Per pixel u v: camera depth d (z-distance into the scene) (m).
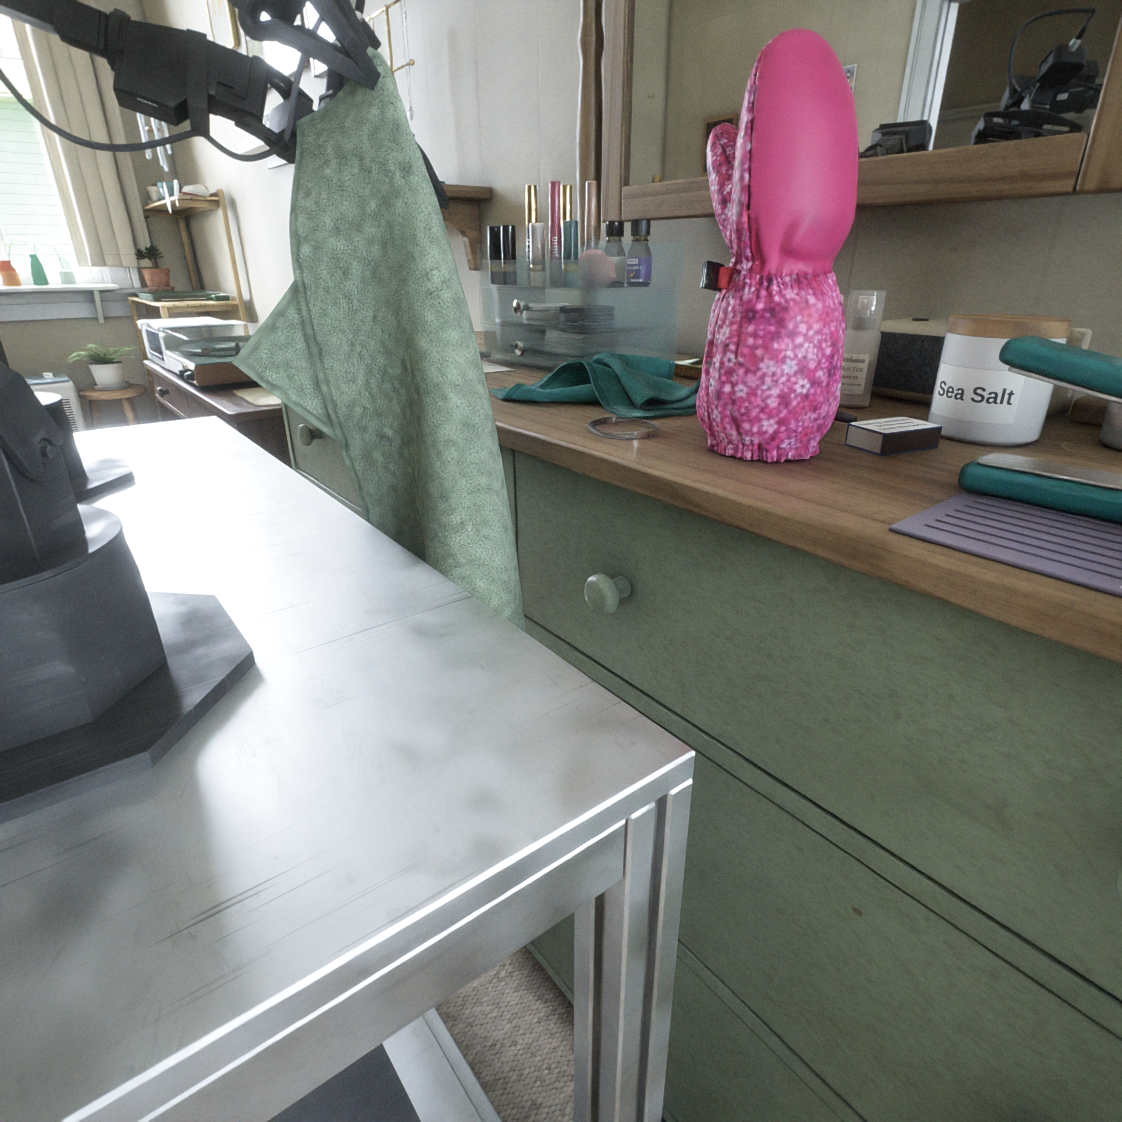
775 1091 0.563
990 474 0.391
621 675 0.586
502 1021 0.928
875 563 0.351
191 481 0.684
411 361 0.475
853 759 0.417
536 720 0.328
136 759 0.293
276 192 2.222
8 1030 0.197
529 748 0.309
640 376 0.678
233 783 0.289
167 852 0.255
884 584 0.372
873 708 0.397
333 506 0.613
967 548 0.329
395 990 0.238
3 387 0.274
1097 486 0.358
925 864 0.396
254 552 0.517
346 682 0.358
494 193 1.321
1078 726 0.314
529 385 0.751
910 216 0.750
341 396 0.521
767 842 0.496
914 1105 0.449
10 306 2.921
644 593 0.534
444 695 0.347
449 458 0.471
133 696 0.332
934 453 0.499
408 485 0.542
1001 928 0.369
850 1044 0.481
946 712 0.362
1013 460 0.395
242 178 2.449
